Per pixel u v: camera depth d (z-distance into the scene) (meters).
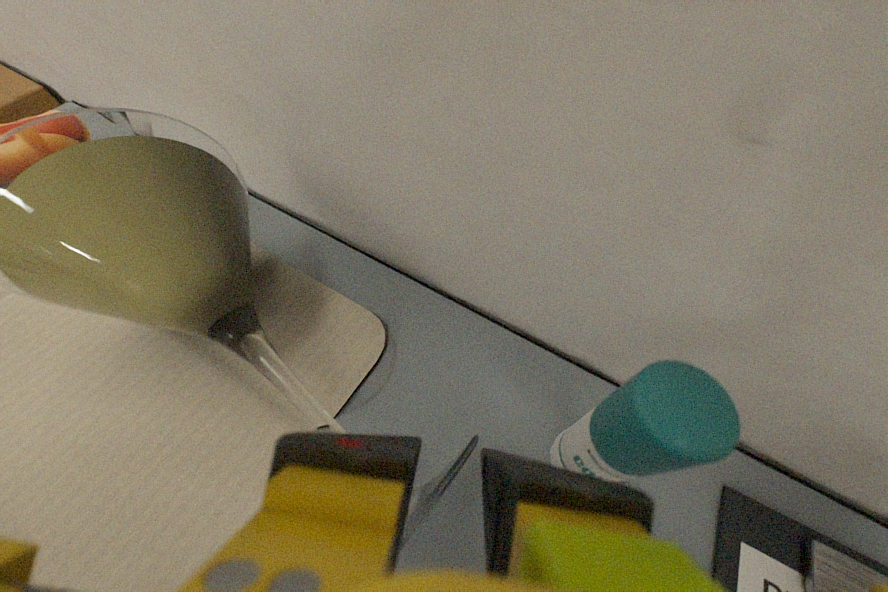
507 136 0.116
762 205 0.090
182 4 0.155
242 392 0.182
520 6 0.087
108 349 0.195
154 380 0.185
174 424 0.173
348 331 0.200
